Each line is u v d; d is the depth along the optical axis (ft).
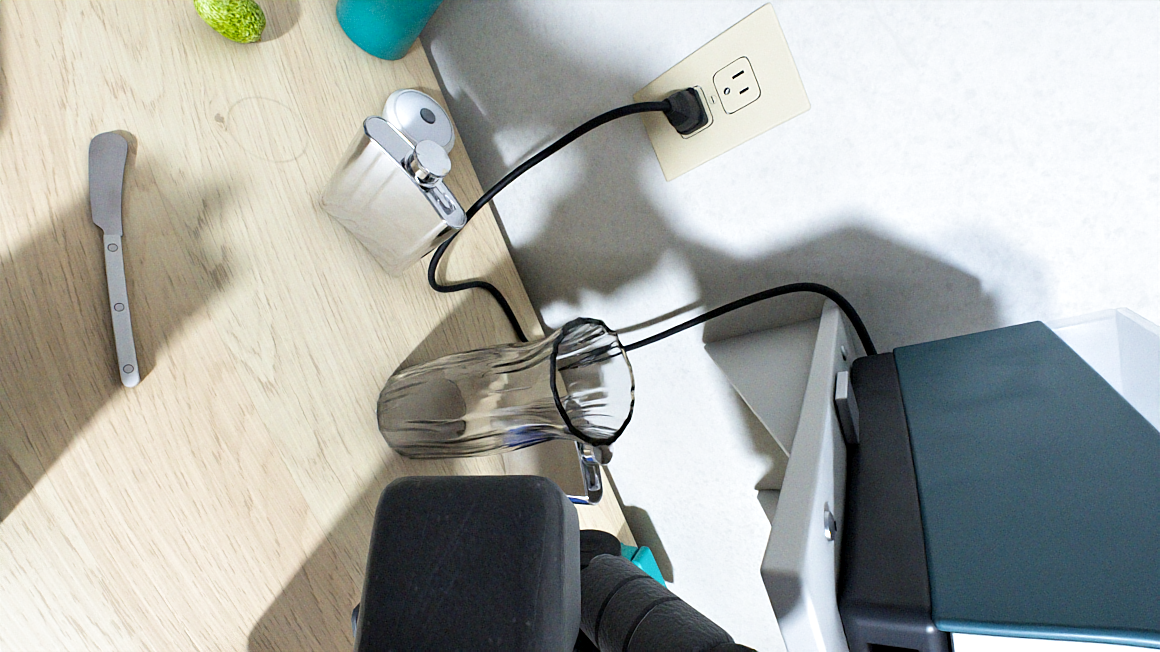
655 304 1.290
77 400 0.577
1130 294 0.638
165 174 0.742
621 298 1.356
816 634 0.316
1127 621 0.218
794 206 0.963
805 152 0.908
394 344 1.074
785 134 0.918
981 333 0.681
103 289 0.635
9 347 0.514
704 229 1.114
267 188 0.902
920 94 0.744
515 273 1.483
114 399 0.620
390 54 1.216
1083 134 0.610
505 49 1.264
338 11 1.108
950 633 0.296
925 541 0.373
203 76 0.823
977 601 0.292
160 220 0.725
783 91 0.874
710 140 1.005
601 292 1.395
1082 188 0.638
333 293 0.978
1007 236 0.738
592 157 1.231
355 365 0.983
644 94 1.056
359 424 0.958
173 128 0.764
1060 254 0.692
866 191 0.865
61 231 0.593
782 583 0.317
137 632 0.561
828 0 0.772
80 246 0.614
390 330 1.074
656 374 1.384
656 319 1.307
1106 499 0.303
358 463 0.935
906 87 0.753
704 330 1.223
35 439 0.521
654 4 0.970
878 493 0.463
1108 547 0.268
